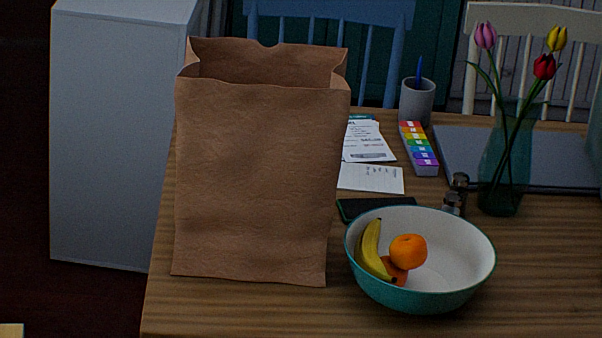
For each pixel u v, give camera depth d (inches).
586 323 66.14
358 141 84.26
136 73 104.04
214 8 128.36
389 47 146.58
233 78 66.62
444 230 70.22
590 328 65.70
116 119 106.77
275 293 66.42
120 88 104.98
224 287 66.48
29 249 117.99
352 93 149.73
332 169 62.92
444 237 70.25
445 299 62.87
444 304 63.36
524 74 101.88
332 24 144.34
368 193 77.86
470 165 80.99
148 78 104.23
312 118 61.22
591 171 81.91
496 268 70.81
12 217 123.21
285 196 63.83
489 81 73.68
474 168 80.63
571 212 77.97
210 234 65.72
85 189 111.21
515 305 67.31
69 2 102.87
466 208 77.21
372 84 149.18
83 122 107.18
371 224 68.14
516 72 153.18
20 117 144.67
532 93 70.78
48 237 120.41
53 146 108.83
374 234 67.43
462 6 148.67
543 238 74.53
